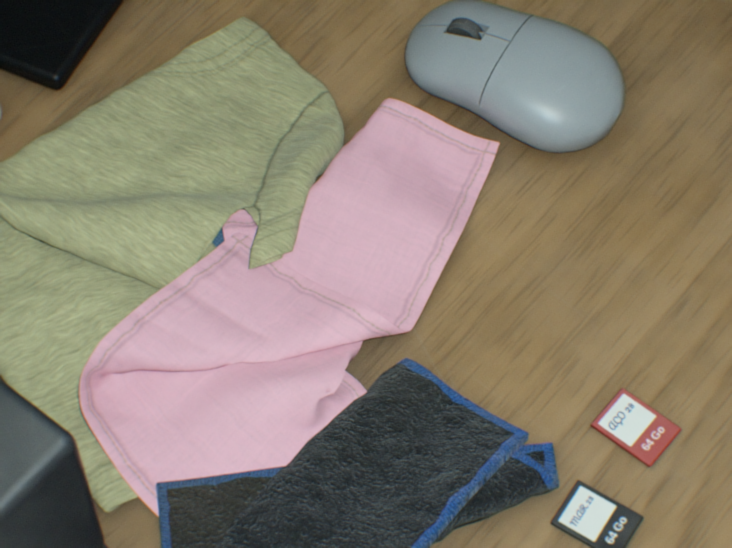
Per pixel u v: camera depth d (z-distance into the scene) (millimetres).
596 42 865
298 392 780
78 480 651
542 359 810
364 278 825
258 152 860
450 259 838
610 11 918
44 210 807
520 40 859
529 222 849
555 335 816
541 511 770
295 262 826
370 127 862
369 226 834
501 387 802
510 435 775
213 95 881
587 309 824
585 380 804
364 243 831
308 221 834
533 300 826
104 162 852
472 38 867
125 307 806
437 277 826
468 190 857
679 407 797
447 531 755
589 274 834
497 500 758
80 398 770
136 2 919
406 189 845
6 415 636
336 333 795
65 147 853
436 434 776
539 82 848
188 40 906
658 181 862
